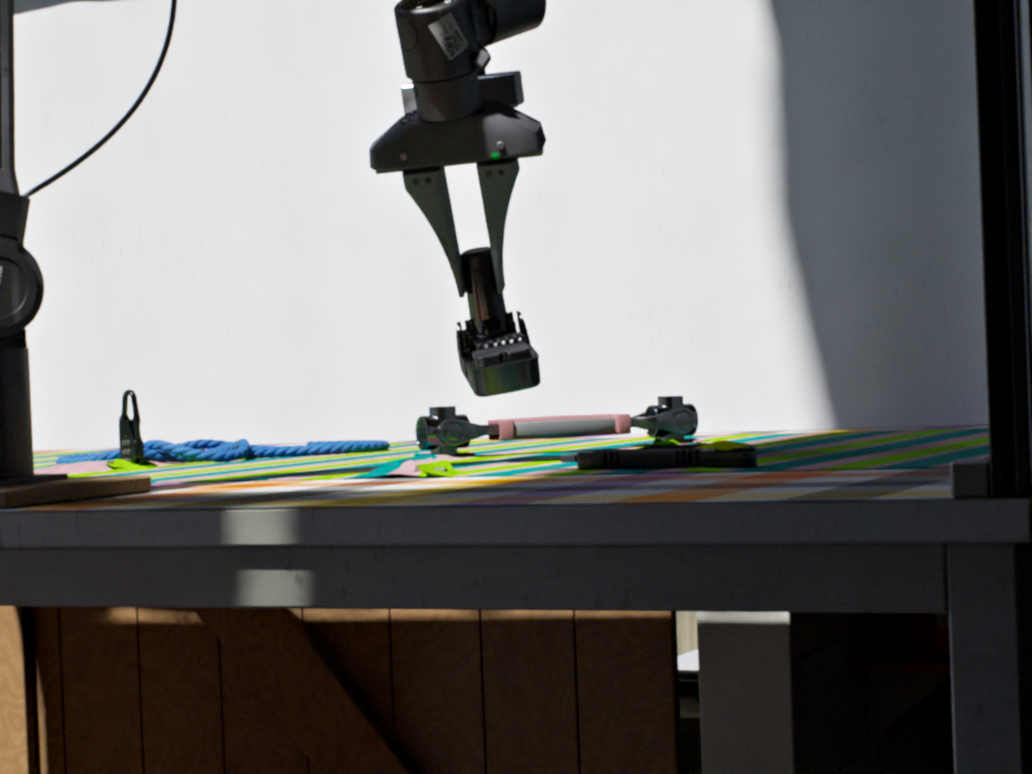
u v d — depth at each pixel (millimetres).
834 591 1145
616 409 2340
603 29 2335
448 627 2567
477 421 2410
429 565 1237
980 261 2187
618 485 1351
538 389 2379
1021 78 1102
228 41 2516
